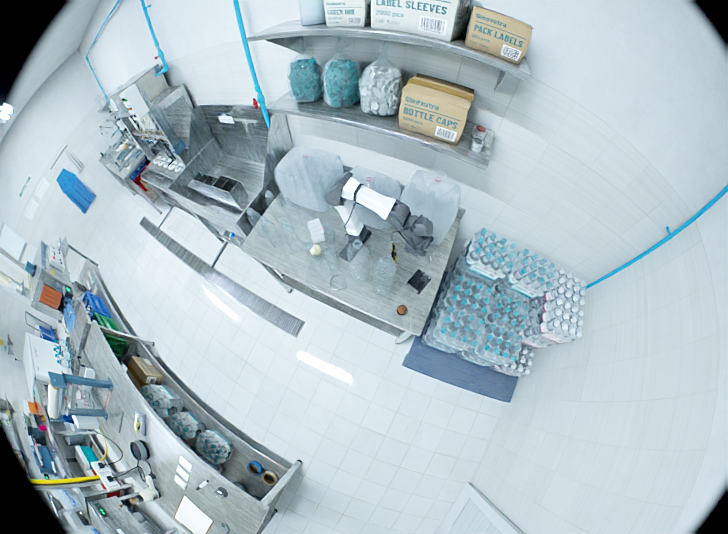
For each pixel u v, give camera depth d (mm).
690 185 335
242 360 1661
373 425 1532
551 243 1121
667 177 416
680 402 262
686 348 335
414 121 691
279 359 1692
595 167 641
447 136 696
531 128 684
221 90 1033
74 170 1301
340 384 1648
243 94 1038
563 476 640
